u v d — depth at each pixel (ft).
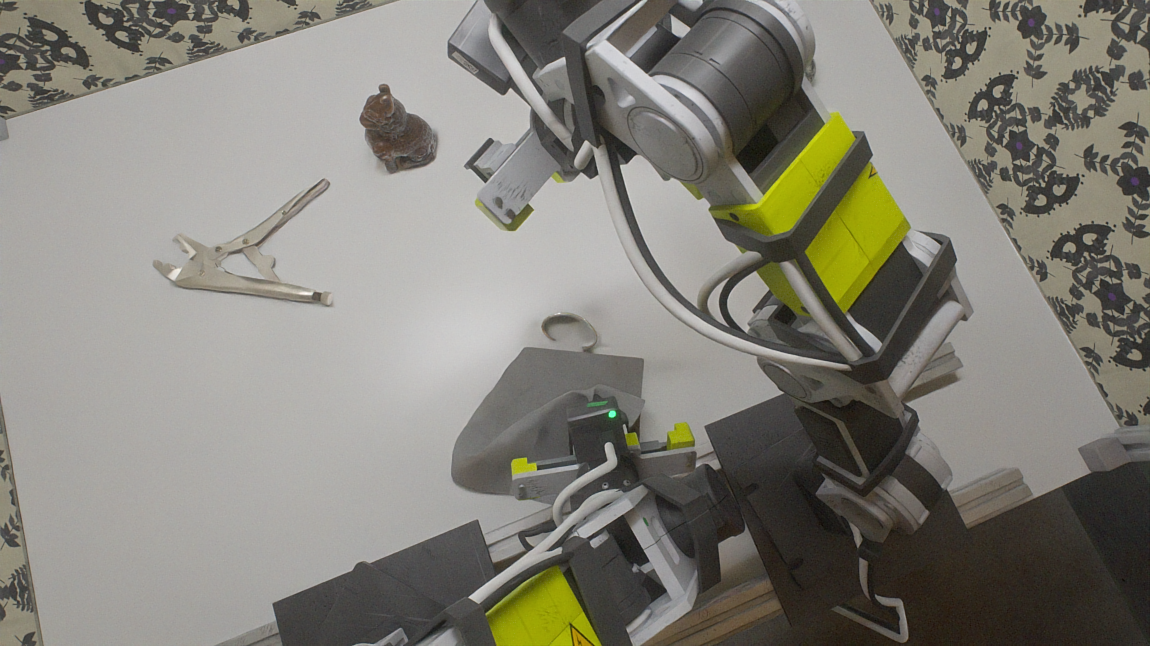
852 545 2.144
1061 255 2.399
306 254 2.499
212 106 2.649
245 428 2.326
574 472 1.902
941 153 2.692
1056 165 2.284
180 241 2.458
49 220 2.504
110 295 2.436
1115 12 1.916
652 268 1.102
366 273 2.487
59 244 2.481
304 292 2.411
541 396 2.380
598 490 1.792
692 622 2.115
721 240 2.565
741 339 1.083
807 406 1.545
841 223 1.049
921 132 2.715
